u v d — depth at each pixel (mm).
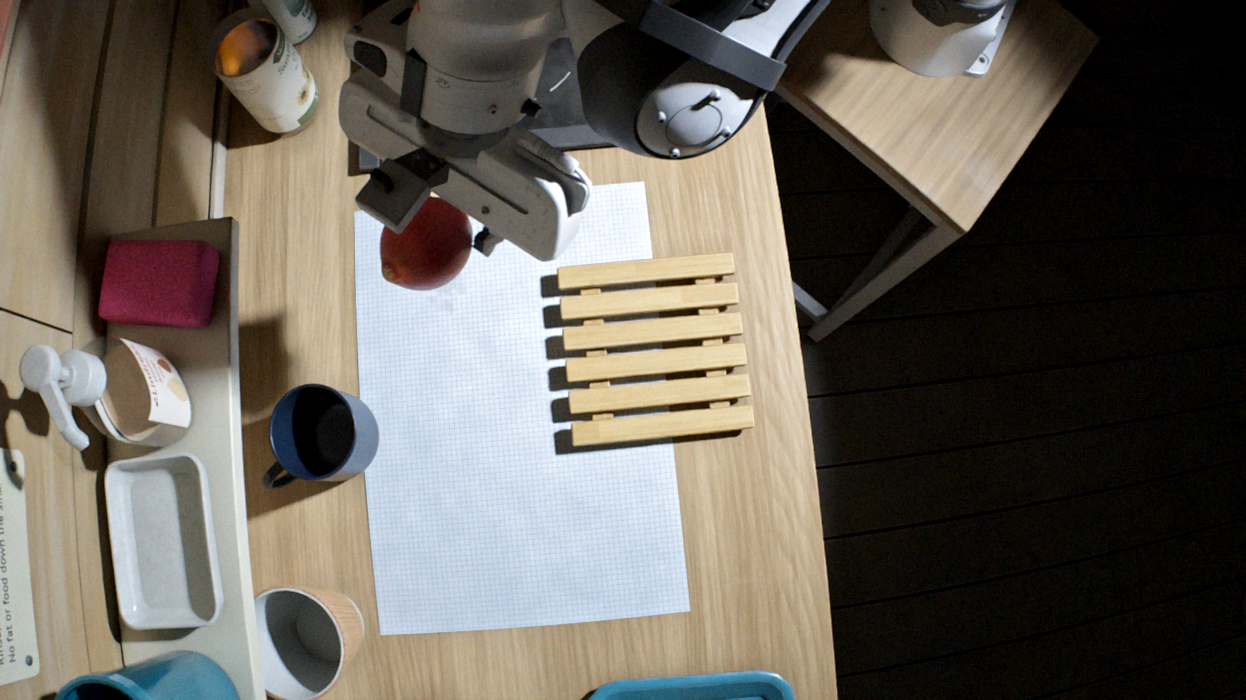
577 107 836
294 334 790
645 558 765
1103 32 1759
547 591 756
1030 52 930
